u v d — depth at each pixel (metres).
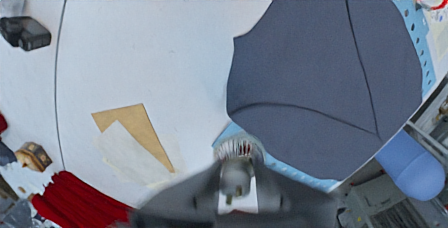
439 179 0.663
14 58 0.294
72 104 0.397
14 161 0.593
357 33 0.283
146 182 0.579
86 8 0.266
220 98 0.398
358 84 0.354
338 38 0.299
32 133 0.470
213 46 0.335
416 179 0.801
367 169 2.058
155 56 0.341
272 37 0.316
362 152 0.476
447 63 0.315
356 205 1.894
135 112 0.412
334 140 0.437
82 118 0.425
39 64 0.319
